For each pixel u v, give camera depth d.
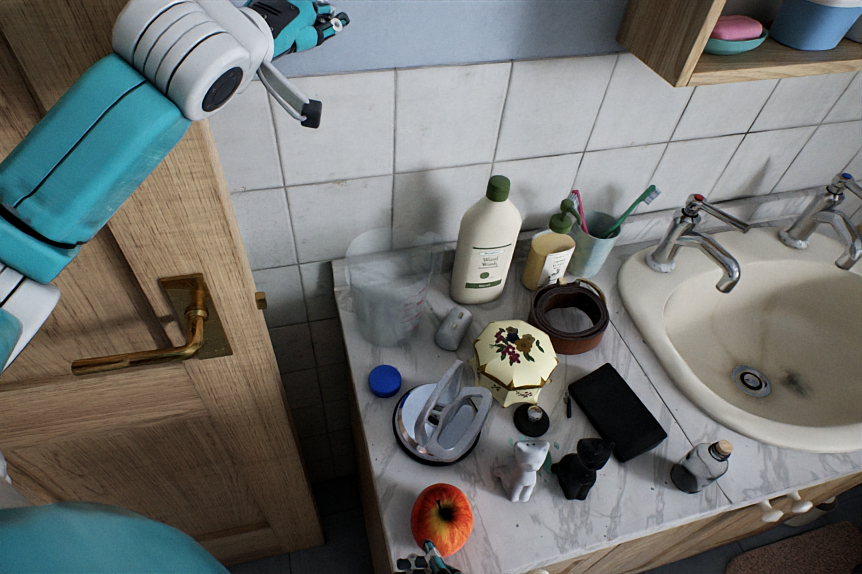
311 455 1.297
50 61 0.347
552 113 0.695
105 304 0.544
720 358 0.936
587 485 0.580
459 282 0.771
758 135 0.835
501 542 0.572
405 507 0.593
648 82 0.698
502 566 0.556
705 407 0.694
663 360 0.744
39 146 0.283
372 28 0.555
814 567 1.341
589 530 0.585
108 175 0.291
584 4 0.597
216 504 1.007
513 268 0.868
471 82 0.628
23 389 0.597
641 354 0.758
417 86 0.613
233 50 0.296
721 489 0.626
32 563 0.063
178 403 0.690
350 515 1.384
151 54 0.285
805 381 0.910
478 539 0.573
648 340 0.769
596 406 0.672
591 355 0.753
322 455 1.313
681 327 0.955
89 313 0.548
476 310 0.801
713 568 1.338
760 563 1.341
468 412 0.654
